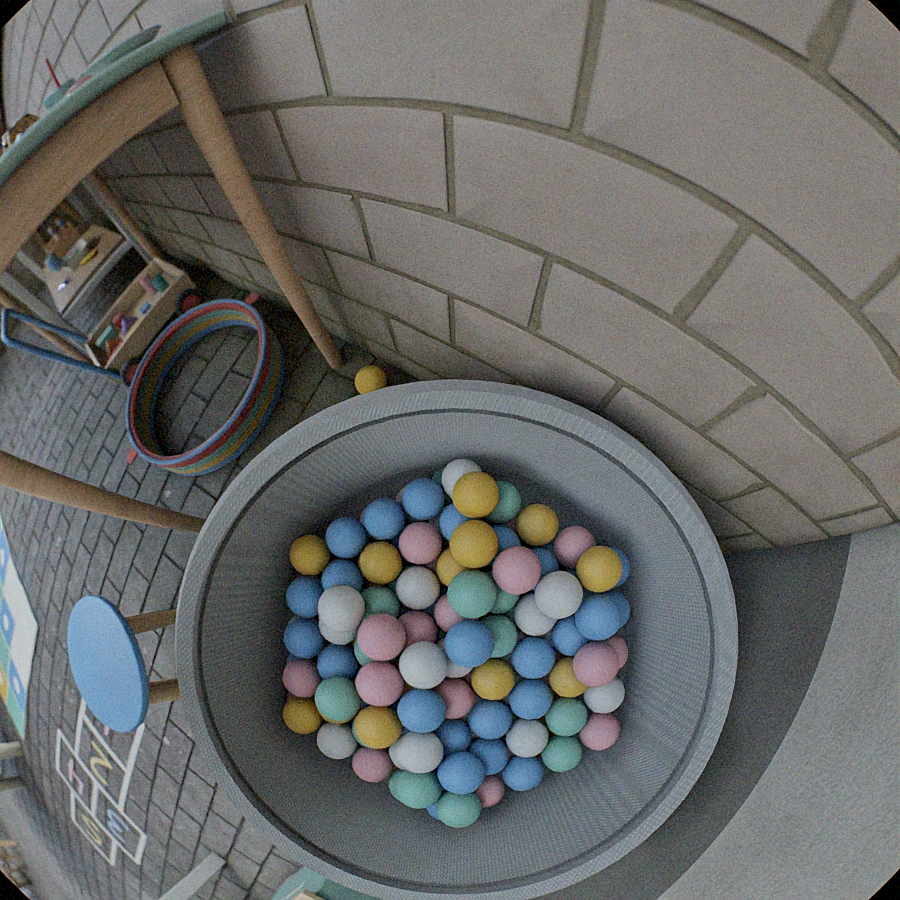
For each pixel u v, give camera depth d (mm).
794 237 133
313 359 795
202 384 794
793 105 64
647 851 224
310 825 286
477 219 303
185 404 778
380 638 416
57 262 832
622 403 423
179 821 402
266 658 500
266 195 423
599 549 455
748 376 258
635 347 330
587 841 257
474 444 551
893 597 157
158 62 119
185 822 405
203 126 222
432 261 398
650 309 280
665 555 426
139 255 1065
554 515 526
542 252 301
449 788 344
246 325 847
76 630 340
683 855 175
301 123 267
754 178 123
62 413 815
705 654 334
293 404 759
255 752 344
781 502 345
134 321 813
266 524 465
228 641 411
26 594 592
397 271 459
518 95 167
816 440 239
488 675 448
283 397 766
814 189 97
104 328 789
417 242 380
